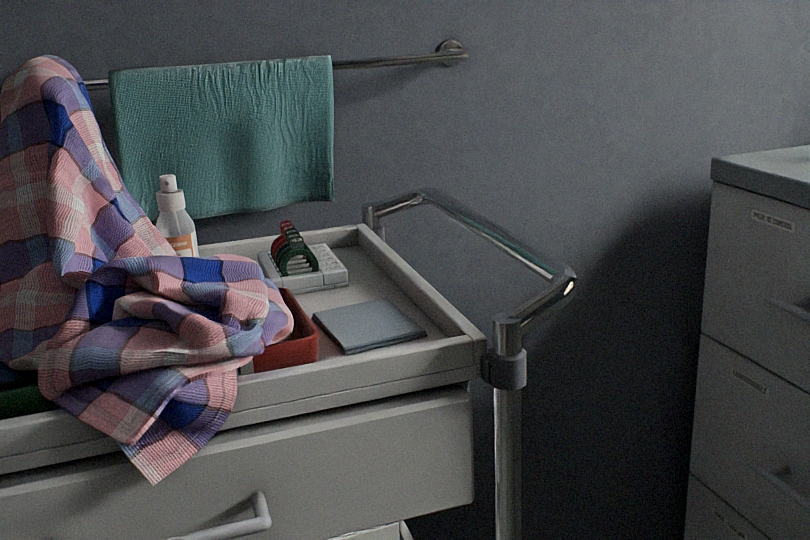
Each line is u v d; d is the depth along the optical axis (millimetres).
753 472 1103
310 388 573
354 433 583
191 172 839
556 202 1087
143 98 807
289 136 863
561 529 1273
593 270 1140
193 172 840
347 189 988
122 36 856
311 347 611
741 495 1136
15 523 523
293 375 565
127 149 813
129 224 695
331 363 577
